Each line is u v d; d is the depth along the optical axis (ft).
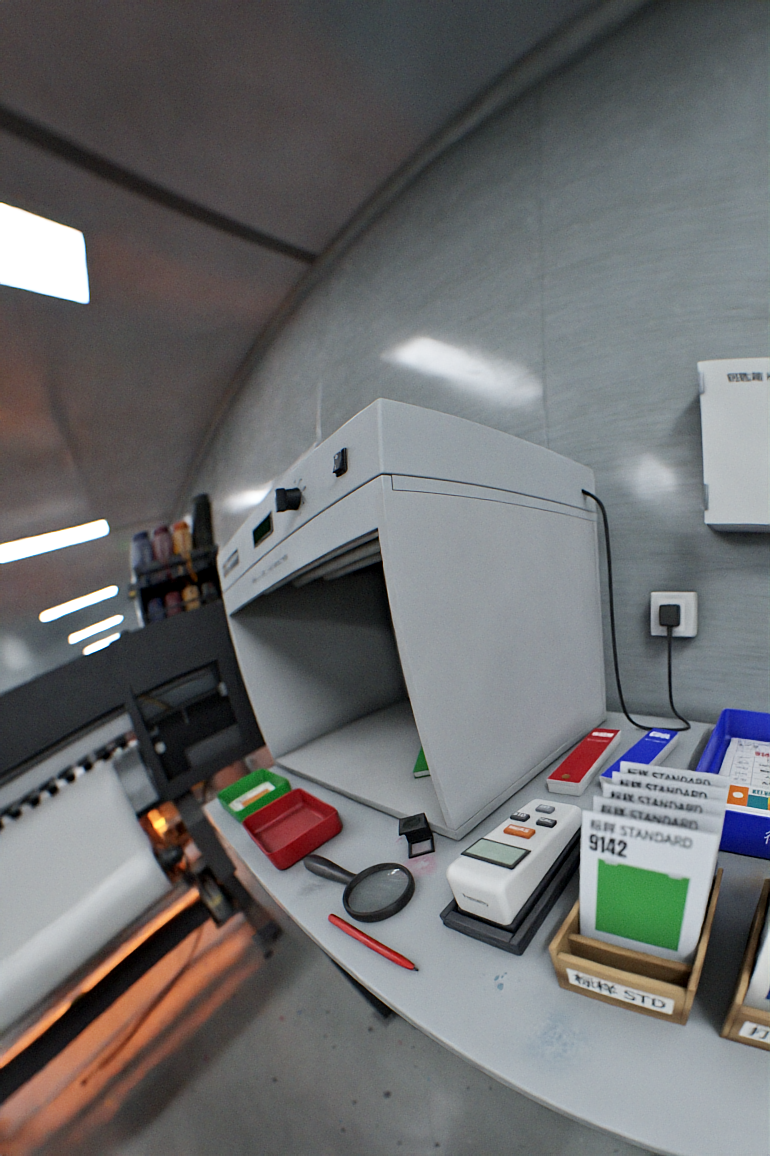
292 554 1.104
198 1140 1.333
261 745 3.664
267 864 1.315
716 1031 0.773
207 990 3.024
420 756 1.984
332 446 0.783
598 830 0.826
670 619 2.129
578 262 1.058
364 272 1.173
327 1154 1.846
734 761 1.924
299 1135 1.914
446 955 0.991
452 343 1.663
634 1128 0.586
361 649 2.755
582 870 0.870
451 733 1.323
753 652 2.196
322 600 2.308
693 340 1.294
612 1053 0.744
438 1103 2.568
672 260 0.928
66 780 1.476
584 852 0.855
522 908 1.071
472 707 1.399
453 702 1.302
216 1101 1.826
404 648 1.066
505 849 1.084
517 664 1.598
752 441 1.372
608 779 1.738
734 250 0.766
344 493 0.863
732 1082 0.657
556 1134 2.404
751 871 1.254
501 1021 0.817
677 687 2.527
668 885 0.797
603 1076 0.695
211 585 2.614
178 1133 1.263
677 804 0.871
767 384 1.166
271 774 1.923
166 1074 1.756
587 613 2.065
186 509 4.833
